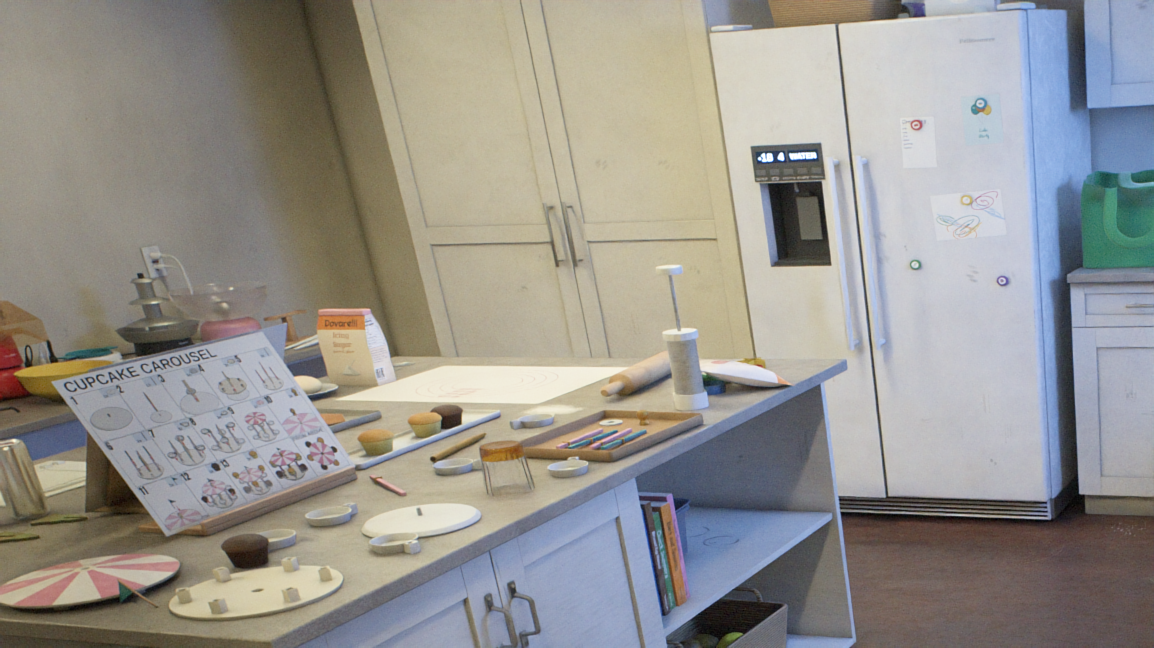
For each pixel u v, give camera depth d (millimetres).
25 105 4558
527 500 2389
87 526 2399
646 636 2713
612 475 2520
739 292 4843
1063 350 4721
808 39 4271
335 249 5777
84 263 4779
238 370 2496
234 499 2400
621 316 5032
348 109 5682
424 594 2136
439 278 5197
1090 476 4742
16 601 1998
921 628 3982
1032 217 4305
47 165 4638
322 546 2213
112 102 4833
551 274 5046
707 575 3124
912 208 4397
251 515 2380
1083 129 4720
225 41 5228
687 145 4678
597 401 3100
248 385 2502
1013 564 4437
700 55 4526
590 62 4657
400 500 2437
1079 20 4576
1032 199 4288
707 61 4528
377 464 2685
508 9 4658
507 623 2324
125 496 2490
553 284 5061
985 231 4357
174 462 2332
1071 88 4558
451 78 4835
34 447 4636
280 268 5529
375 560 2130
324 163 5693
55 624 1952
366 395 3305
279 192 5498
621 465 2570
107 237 4849
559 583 2459
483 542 2211
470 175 4973
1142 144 4807
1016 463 4663
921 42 4173
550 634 2447
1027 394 4546
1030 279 4379
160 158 5014
